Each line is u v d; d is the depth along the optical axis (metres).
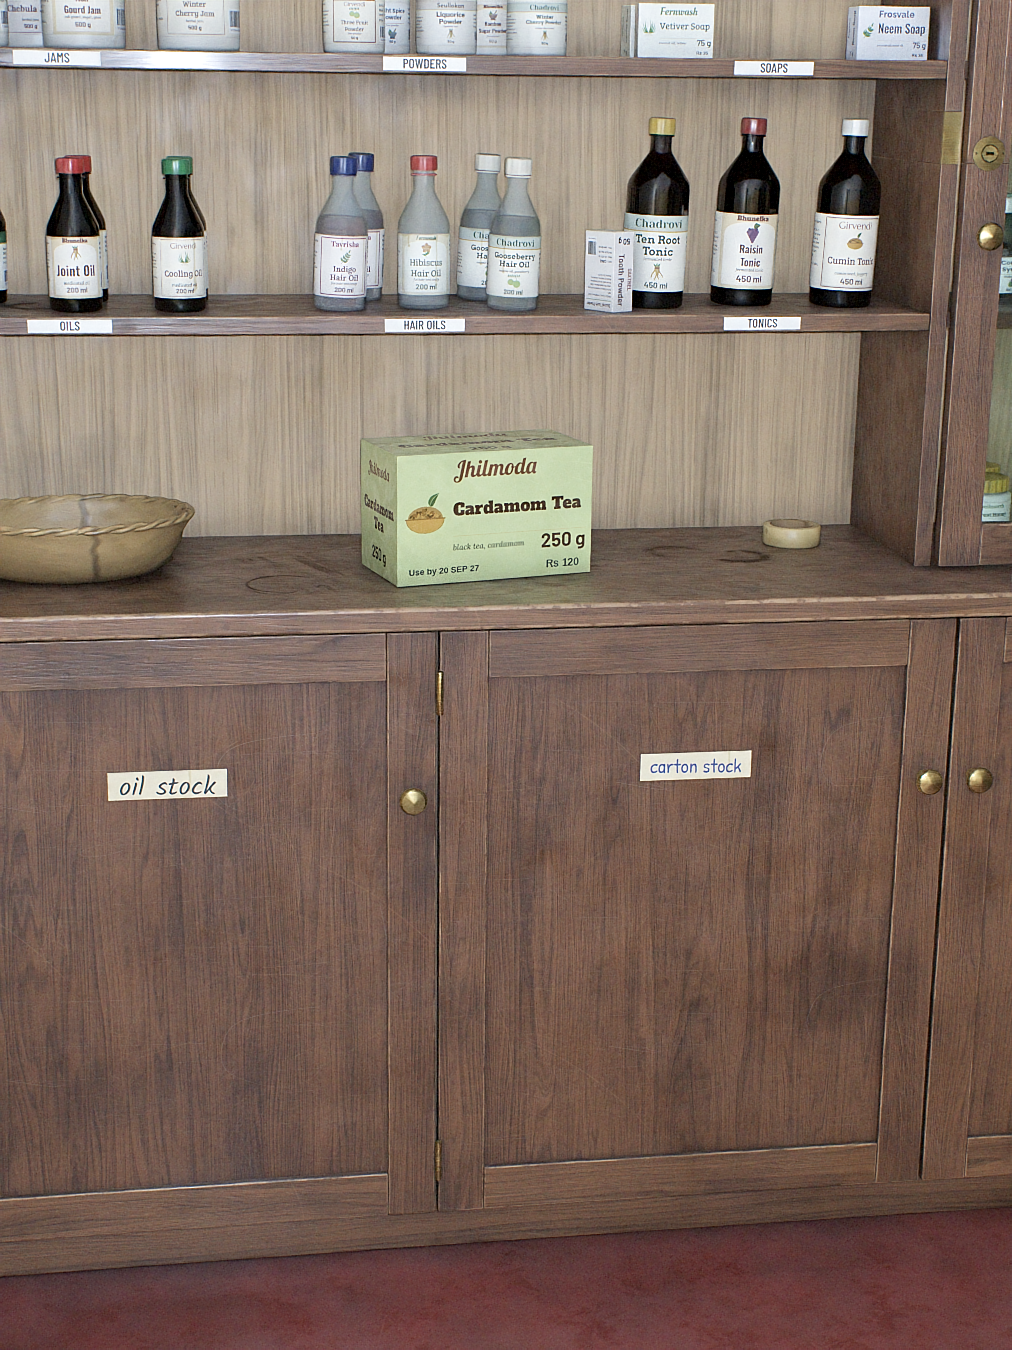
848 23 2.457
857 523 2.773
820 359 2.740
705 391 2.729
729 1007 2.547
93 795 2.359
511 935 2.480
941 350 2.495
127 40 2.511
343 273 2.415
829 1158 2.614
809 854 2.509
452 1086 2.511
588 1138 2.566
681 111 2.629
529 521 2.466
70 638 2.288
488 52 2.483
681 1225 2.665
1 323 2.330
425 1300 2.505
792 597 2.402
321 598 2.371
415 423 2.684
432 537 2.425
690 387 2.725
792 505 2.788
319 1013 2.470
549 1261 2.590
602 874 2.476
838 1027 2.576
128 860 2.385
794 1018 2.564
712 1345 2.424
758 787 2.476
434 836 2.424
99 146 2.539
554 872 2.466
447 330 2.404
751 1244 2.634
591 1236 2.647
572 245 2.653
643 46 2.404
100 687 2.319
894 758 2.492
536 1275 2.559
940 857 2.537
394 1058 2.490
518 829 2.445
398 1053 2.489
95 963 2.412
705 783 2.465
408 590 2.413
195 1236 2.569
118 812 2.369
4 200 2.539
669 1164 2.583
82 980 2.416
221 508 2.676
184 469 2.656
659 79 2.615
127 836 2.378
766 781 2.475
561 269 2.659
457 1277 2.553
